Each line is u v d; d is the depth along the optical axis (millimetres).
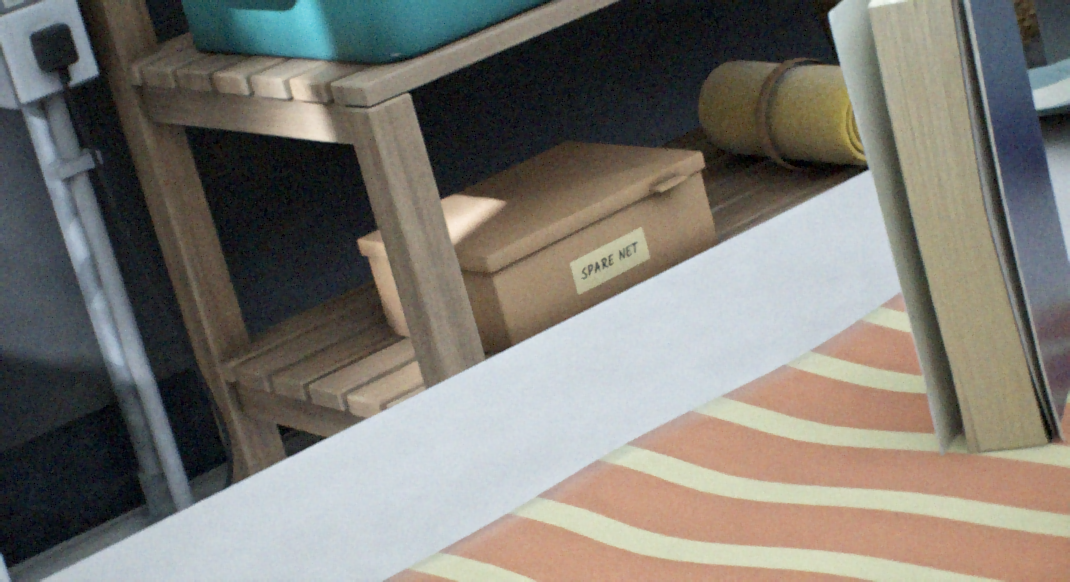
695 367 1270
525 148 3174
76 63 2733
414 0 2442
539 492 1178
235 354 2850
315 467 1273
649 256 2713
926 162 1056
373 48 2457
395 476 1238
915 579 1004
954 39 1035
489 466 1220
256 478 1282
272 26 2580
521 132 3168
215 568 1191
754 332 1293
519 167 2851
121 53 2744
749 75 2965
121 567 1219
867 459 1115
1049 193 1152
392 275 2488
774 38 3368
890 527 1050
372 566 1150
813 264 1360
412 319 2490
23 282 2837
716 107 2984
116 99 2785
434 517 1182
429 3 2451
